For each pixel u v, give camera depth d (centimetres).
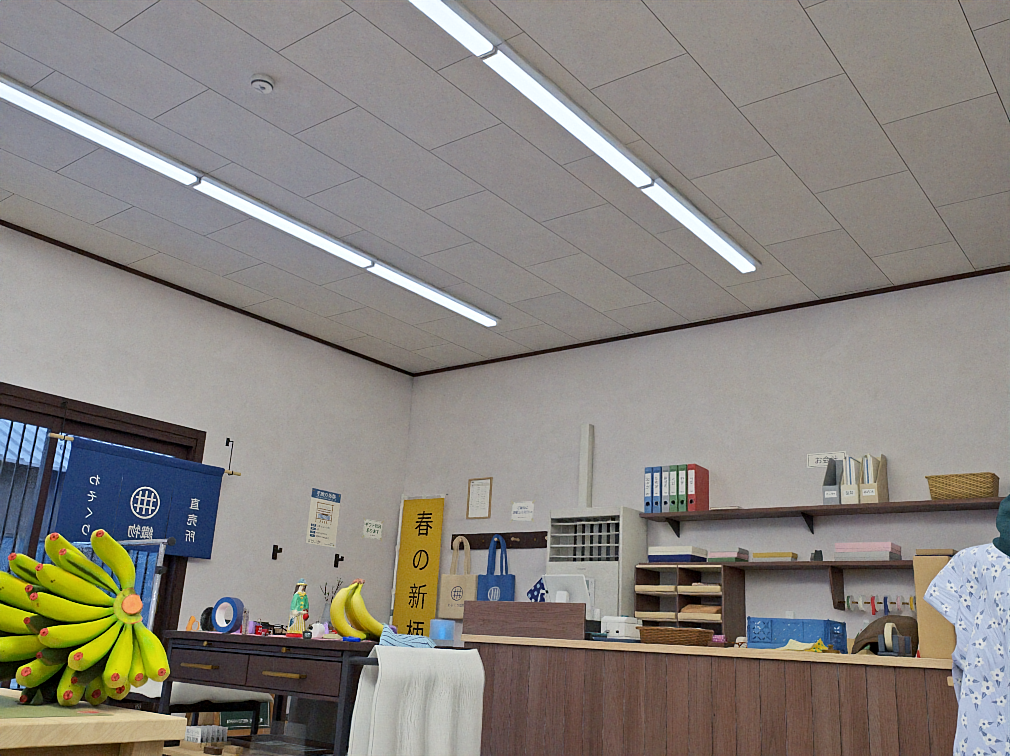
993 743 191.8
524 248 538.1
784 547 563.2
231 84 392.1
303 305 653.0
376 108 403.8
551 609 412.4
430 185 469.7
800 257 529.1
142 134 436.4
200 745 304.3
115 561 147.5
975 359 522.8
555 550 633.4
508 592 672.1
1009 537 199.0
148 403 600.2
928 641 325.7
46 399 546.0
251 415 663.9
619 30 343.8
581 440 668.5
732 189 456.3
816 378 578.2
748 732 345.5
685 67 363.4
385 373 779.3
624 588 588.7
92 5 346.7
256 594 647.0
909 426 535.8
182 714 590.2
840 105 382.4
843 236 499.9
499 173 453.7
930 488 499.7
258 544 653.9
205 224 530.3
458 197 480.7
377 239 537.3
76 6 347.8
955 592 208.8
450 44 357.5
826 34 339.6
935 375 534.1
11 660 140.3
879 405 549.6
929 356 538.9
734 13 331.2
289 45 363.7
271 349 686.2
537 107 392.2
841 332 575.7
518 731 407.9
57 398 551.3
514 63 363.4
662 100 386.0
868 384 556.9
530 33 348.4
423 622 713.8
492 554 696.7
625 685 381.6
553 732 396.9
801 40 343.6
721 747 350.3
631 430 653.0
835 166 429.7
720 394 616.8
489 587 685.5
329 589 699.9
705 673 361.7
